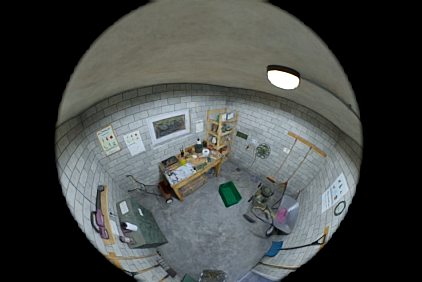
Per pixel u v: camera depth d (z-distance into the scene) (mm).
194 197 1939
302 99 593
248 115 2035
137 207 918
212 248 881
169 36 100
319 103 306
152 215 1278
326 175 543
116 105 730
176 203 1742
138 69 277
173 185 1325
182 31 90
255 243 846
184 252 747
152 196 1767
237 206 1733
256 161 2297
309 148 1054
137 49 103
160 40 107
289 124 1329
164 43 130
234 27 71
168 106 1377
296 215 785
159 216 1367
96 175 505
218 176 2540
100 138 661
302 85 255
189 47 190
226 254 734
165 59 266
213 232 1210
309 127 968
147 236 534
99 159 700
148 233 617
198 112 1889
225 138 2741
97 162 634
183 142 1975
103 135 697
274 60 177
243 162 2683
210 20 54
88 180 288
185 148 2075
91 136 508
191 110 1745
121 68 166
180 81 1169
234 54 236
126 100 823
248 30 70
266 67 280
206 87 1701
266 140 1888
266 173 2129
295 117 1172
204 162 1843
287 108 1247
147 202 1585
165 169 1541
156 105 1219
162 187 1968
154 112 1250
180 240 983
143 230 578
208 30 95
